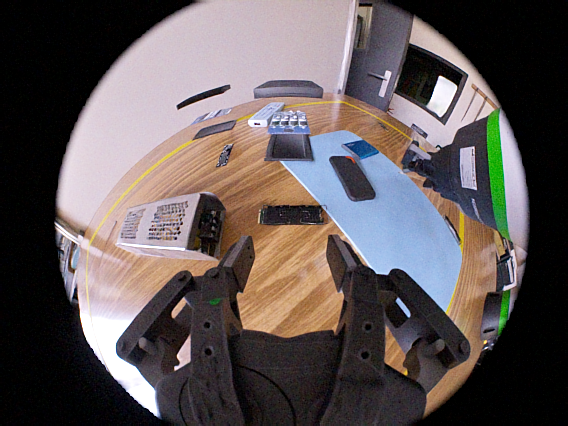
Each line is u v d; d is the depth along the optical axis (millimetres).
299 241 154
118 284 93
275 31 187
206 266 135
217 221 148
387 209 175
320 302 122
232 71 285
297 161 215
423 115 925
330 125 307
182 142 285
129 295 92
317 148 237
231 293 59
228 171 208
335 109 397
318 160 219
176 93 223
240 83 348
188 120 338
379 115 448
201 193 135
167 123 283
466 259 128
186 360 72
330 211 170
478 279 96
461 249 140
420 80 1219
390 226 161
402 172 216
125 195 193
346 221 163
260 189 189
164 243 102
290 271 137
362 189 178
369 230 158
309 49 314
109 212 165
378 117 423
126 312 75
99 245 113
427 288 115
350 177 189
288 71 396
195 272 130
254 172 206
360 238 153
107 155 137
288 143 241
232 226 160
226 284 52
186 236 108
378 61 385
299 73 427
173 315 99
